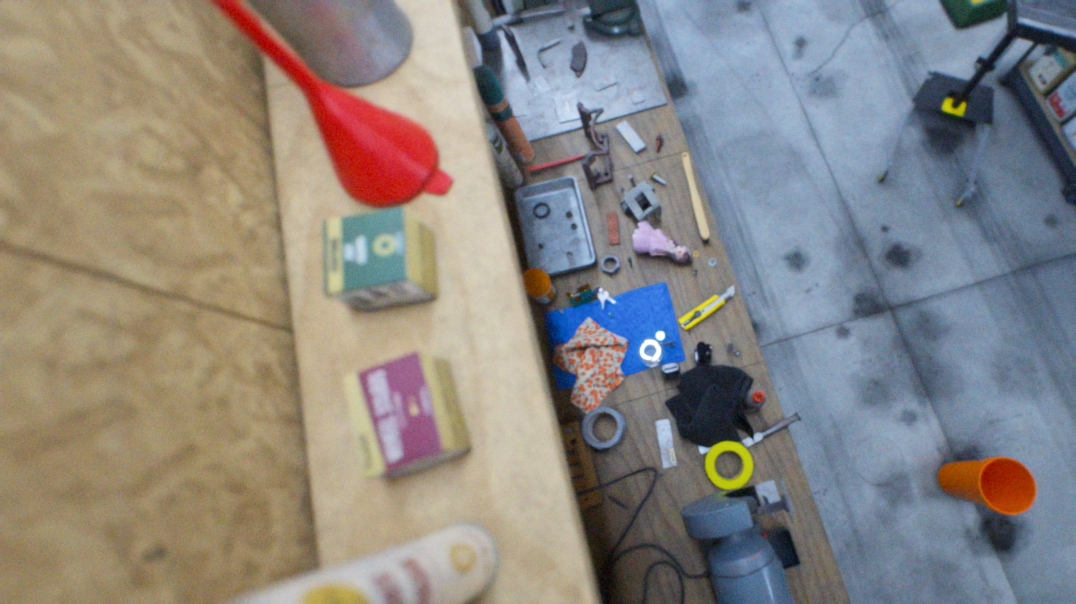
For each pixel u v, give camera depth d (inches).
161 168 9.95
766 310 72.33
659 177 37.93
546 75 40.29
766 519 31.64
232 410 9.91
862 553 63.90
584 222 35.66
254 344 10.96
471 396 11.55
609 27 40.34
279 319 11.93
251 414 10.33
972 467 58.03
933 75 76.94
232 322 10.55
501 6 71.36
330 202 12.94
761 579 22.28
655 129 38.98
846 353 70.37
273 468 10.47
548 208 37.13
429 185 12.82
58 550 6.64
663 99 39.36
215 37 12.65
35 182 7.66
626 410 33.64
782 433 32.92
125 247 8.75
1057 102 72.71
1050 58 71.48
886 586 62.86
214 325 10.08
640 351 32.02
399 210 11.20
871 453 66.91
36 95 8.05
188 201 10.35
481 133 13.35
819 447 67.33
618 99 39.50
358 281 10.80
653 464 32.71
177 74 11.07
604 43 40.88
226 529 9.05
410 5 14.46
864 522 64.81
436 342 11.90
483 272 12.31
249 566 9.28
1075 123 70.79
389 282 10.78
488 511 10.91
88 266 8.06
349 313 12.16
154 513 7.94
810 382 69.53
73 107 8.58
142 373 8.40
